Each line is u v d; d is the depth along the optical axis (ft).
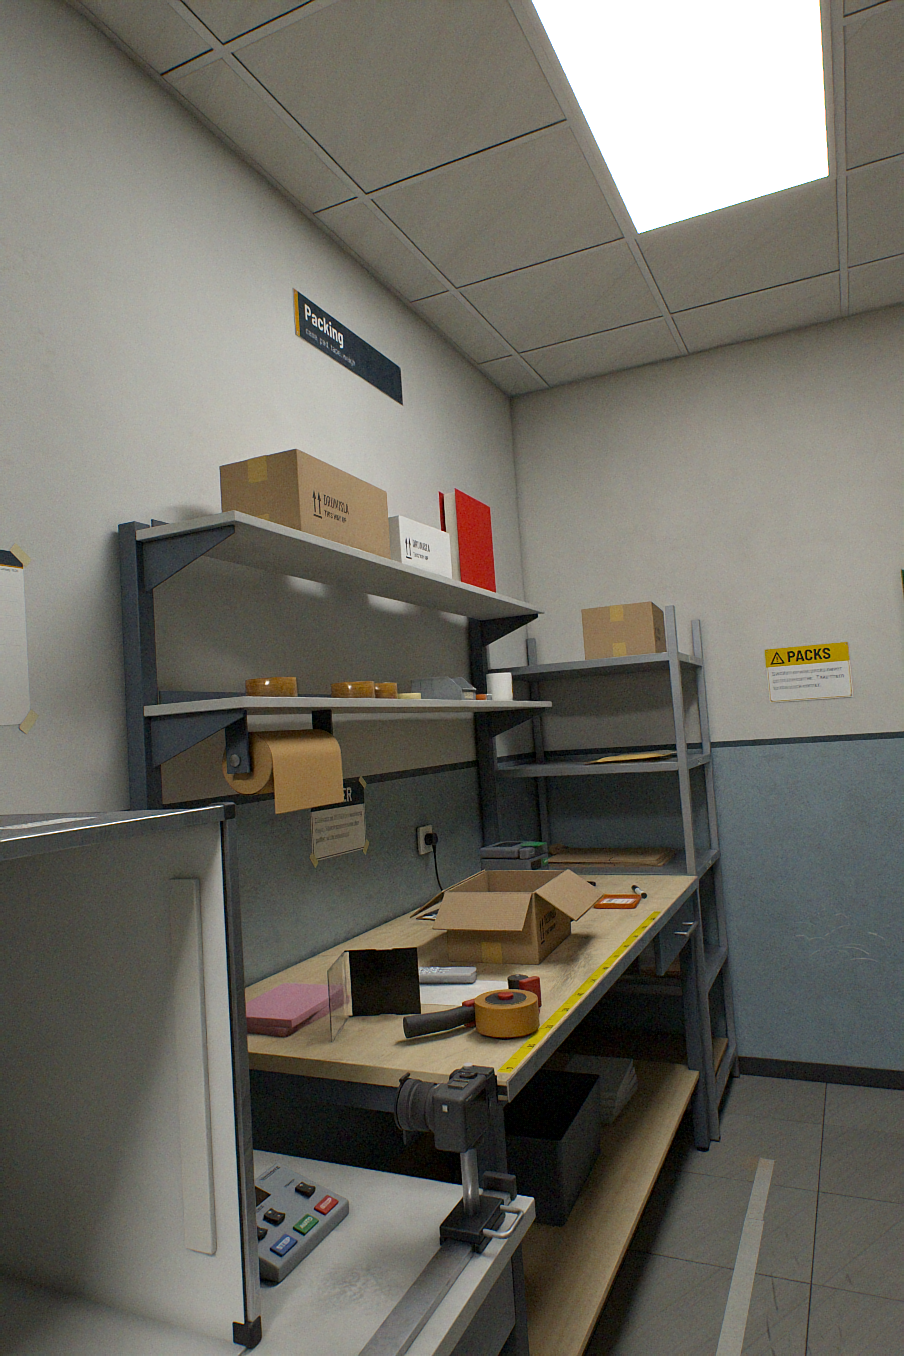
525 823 11.922
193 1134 3.291
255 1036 5.251
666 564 11.879
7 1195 3.744
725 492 11.580
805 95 6.945
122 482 5.724
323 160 7.377
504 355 11.480
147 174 6.209
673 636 9.890
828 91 6.908
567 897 6.665
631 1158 7.577
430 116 6.954
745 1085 10.908
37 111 5.360
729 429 11.585
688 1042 9.407
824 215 8.723
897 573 10.685
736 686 11.440
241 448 6.915
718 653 11.551
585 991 5.696
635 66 6.516
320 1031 5.262
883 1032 10.586
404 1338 3.141
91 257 5.655
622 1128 8.147
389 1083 4.611
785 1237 7.703
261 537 5.669
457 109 6.896
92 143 5.753
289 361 7.652
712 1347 6.421
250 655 6.783
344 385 8.493
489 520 9.578
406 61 6.369
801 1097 10.462
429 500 10.036
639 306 10.376
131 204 6.034
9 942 3.790
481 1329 3.636
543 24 6.066
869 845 10.717
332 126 6.990
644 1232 7.921
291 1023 5.212
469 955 6.608
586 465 12.403
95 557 5.460
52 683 5.082
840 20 6.247
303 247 8.034
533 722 12.466
